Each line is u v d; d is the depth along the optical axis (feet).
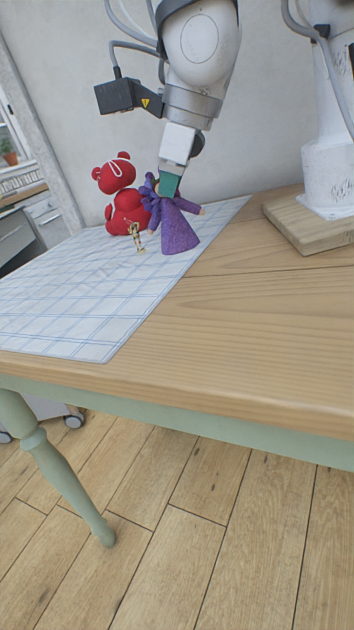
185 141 1.300
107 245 2.272
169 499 3.261
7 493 3.975
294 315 0.904
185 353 0.917
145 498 3.344
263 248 1.366
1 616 2.842
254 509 2.921
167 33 1.069
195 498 3.177
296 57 1.783
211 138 2.224
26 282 2.125
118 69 1.377
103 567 2.913
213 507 3.050
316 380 0.688
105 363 1.003
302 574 2.430
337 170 1.199
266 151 2.110
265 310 0.971
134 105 1.342
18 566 3.169
